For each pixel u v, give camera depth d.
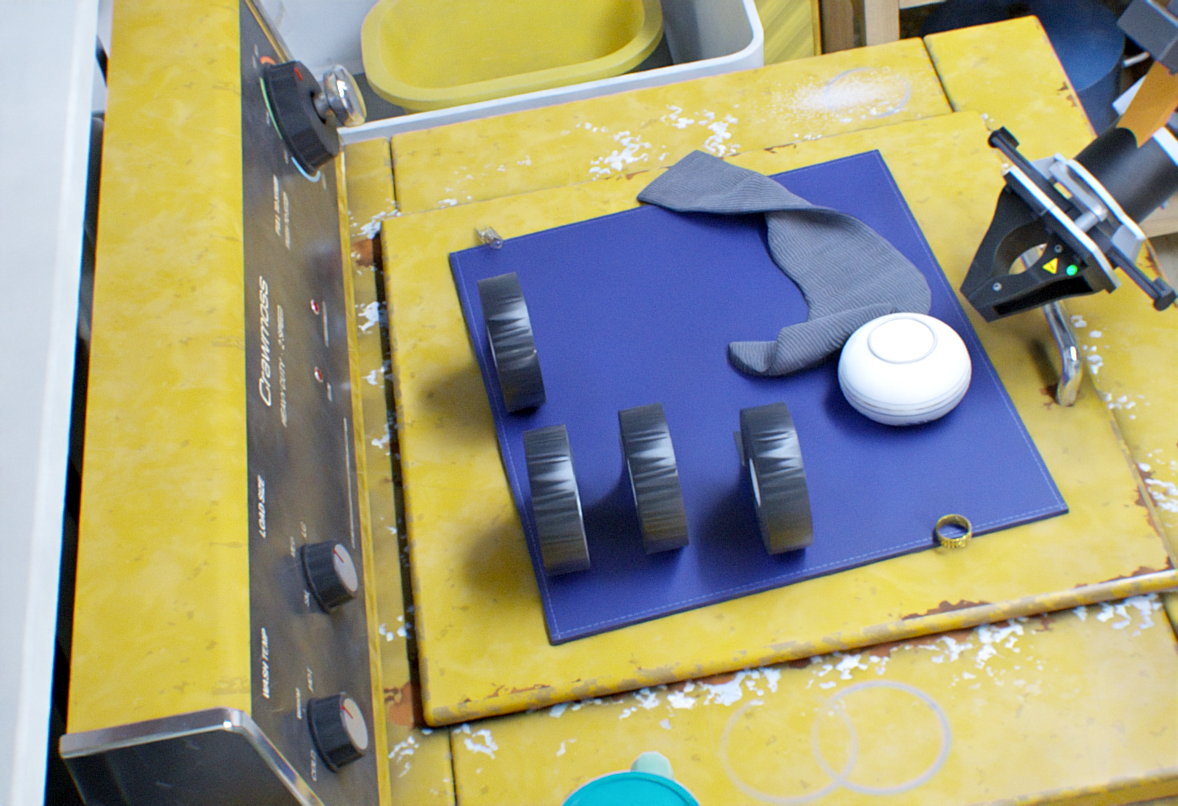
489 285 1.342
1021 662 1.210
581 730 1.215
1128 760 1.154
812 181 1.506
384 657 1.272
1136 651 1.205
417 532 1.320
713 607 1.247
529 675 1.229
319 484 1.286
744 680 1.226
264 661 1.094
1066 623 1.225
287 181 1.461
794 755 1.184
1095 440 1.302
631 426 1.235
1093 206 1.281
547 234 1.501
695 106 1.617
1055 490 1.272
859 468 1.305
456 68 2.283
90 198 1.569
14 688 0.577
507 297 1.330
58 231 0.719
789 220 1.461
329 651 1.194
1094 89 2.603
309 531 1.237
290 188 1.461
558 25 2.272
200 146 1.361
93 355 1.230
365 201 1.586
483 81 2.100
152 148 1.366
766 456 1.211
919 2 2.422
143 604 1.087
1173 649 1.203
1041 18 2.666
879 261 1.431
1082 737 1.168
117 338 1.238
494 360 1.386
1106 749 1.161
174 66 1.429
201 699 1.038
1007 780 1.155
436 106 2.094
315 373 1.360
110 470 1.160
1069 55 2.611
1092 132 1.536
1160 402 1.339
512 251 1.493
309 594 1.197
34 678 0.583
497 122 1.635
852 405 1.323
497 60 2.286
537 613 1.261
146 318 1.247
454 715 1.220
